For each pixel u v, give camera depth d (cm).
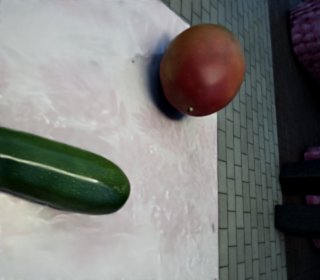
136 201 28.8
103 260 24.8
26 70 22.3
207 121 42.2
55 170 17.9
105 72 28.5
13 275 19.3
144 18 34.7
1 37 21.2
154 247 29.7
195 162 38.0
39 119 22.5
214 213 39.5
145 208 29.6
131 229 27.8
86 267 23.5
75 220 23.4
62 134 23.8
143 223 29.1
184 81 28.3
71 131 24.4
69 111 24.6
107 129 27.4
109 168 20.6
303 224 228.7
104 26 29.4
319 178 245.5
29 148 17.3
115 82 29.3
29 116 21.9
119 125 28.7
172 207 32.9
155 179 31.5
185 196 35.1
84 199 19.1
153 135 32.4
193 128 39.0
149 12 35.6
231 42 30.3
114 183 20.5
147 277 28.3
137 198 29.0
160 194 31.7
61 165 18.2
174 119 36.0
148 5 35.7
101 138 26.7
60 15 25.5
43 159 17.6
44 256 21.0
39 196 18.1
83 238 23.7
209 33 29.4
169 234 31.8
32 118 22.0
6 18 21.7
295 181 262.0
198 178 38.0
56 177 17.9
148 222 29.6
